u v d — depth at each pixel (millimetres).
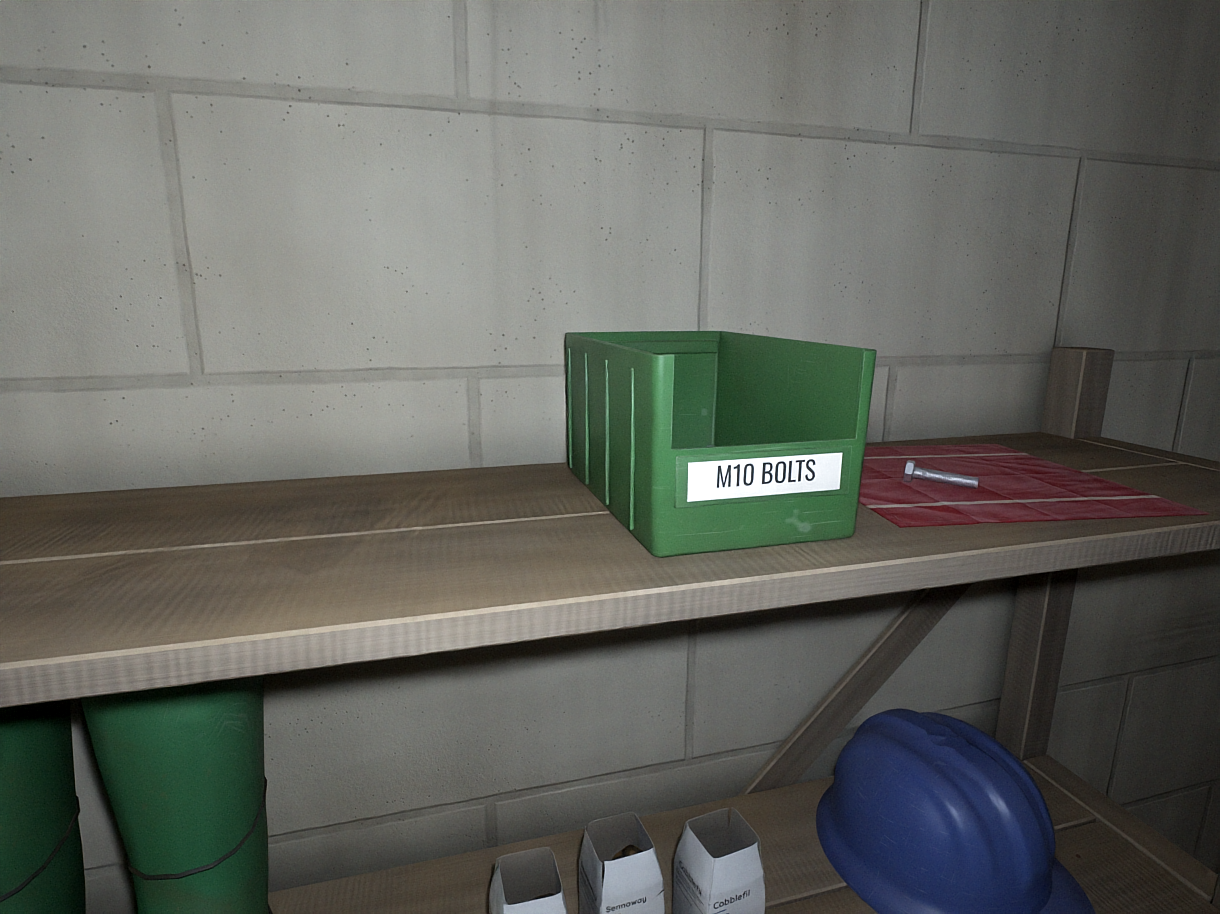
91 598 374
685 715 807
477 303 644
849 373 468
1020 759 905
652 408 411
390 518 511
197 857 507
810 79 686
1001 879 634
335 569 416
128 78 535
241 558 432
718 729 825
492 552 444
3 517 508
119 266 560
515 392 672
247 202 576
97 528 485
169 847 496
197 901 509
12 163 526
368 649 351
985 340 811
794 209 710
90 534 473
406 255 618
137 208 555
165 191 558
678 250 686
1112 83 784
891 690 887
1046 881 655
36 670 311
